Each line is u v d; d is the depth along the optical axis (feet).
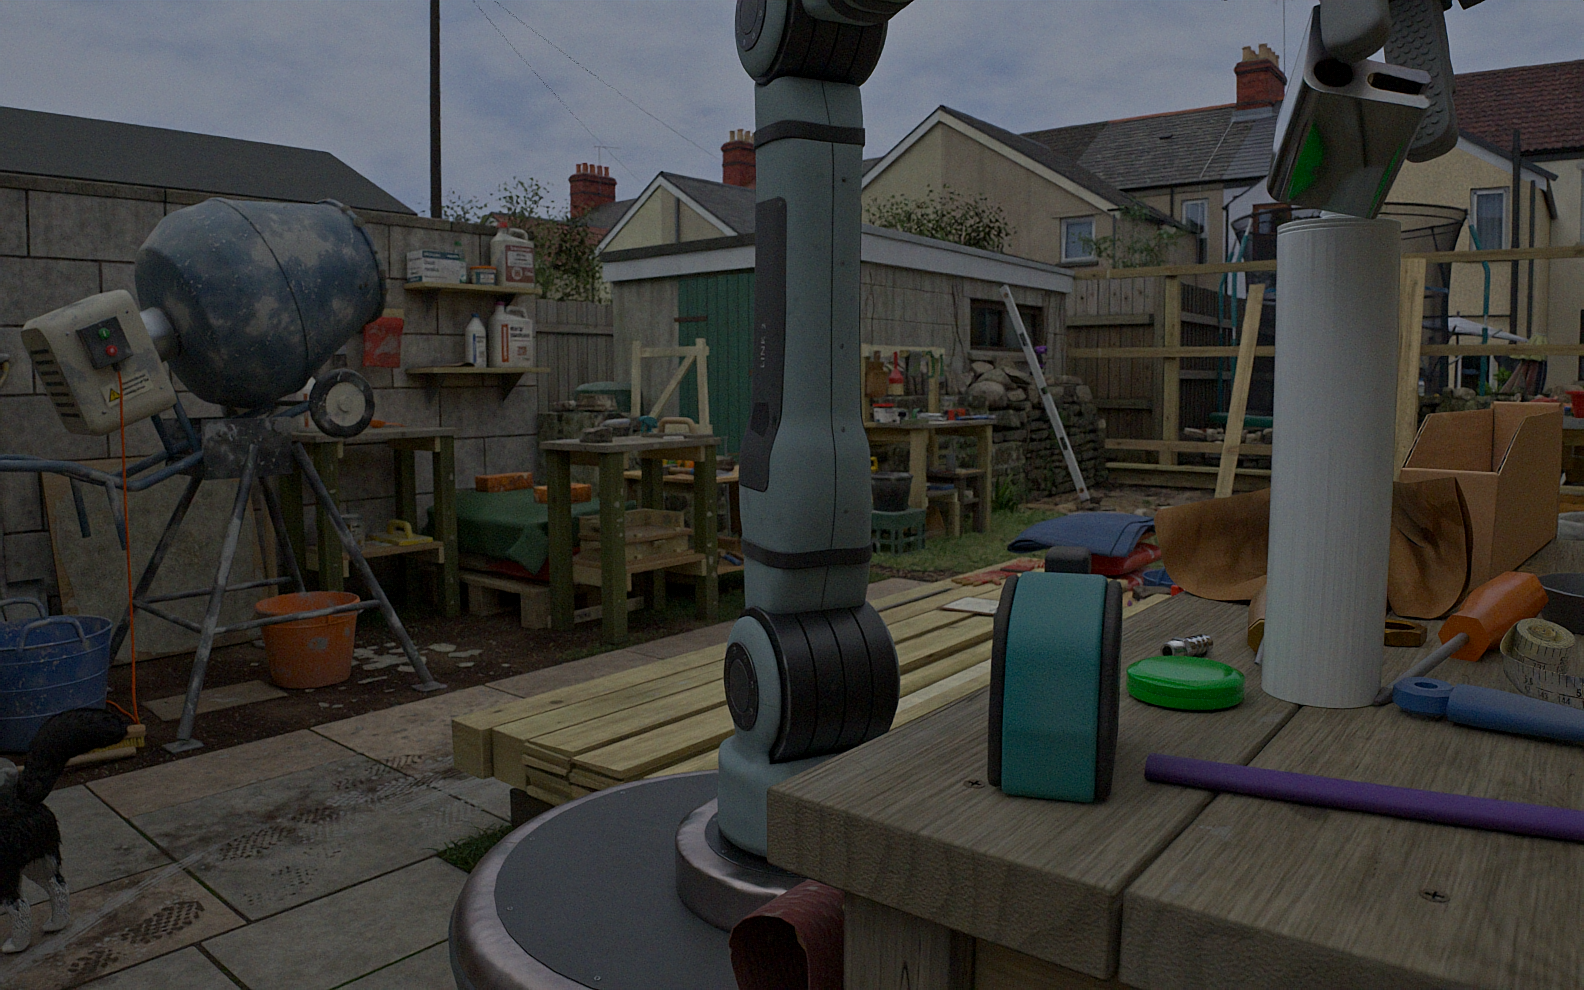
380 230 13.905
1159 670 1.448
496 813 7.336
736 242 24.015
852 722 3.054
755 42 2.928
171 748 8.432
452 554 13.575
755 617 3.140
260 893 6.047
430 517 14.292
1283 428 1.419
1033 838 1.013
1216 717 1.368
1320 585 1.383
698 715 6.636
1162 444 29.524
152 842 6.707
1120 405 32.620
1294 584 1.409
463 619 13.480
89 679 8.544
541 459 16.175
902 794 1.131
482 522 13.521
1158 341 31.643
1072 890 0.925
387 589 14.303
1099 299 32.948
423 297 14.473
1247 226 31.258
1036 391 26.498
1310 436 1.379
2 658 8.008
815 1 2.753
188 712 8.577
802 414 3.005
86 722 5.127
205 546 11.989
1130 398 32.551
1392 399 1.364
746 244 23.829
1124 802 1.095
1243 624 1.893
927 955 1.119
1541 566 2.421
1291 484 1.407
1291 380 1.400
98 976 5.089
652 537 12.760
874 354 19.416
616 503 12.086
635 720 6.490
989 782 1.125
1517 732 1.236
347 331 10.206
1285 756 1.216
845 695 3.024
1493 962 0.753
